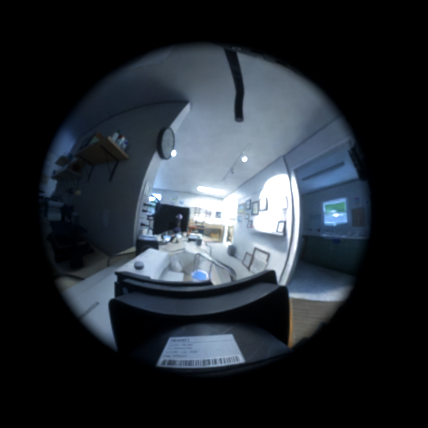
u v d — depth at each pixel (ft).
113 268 0.358
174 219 3.579
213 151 4.850
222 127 2.969
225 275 4.406
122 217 1.144
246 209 7.442
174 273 0.628
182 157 5.762
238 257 7.150
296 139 1.950
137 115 1.427
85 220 0.914
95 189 1.059
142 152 1.319
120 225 1.121
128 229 1.141
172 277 0.564
